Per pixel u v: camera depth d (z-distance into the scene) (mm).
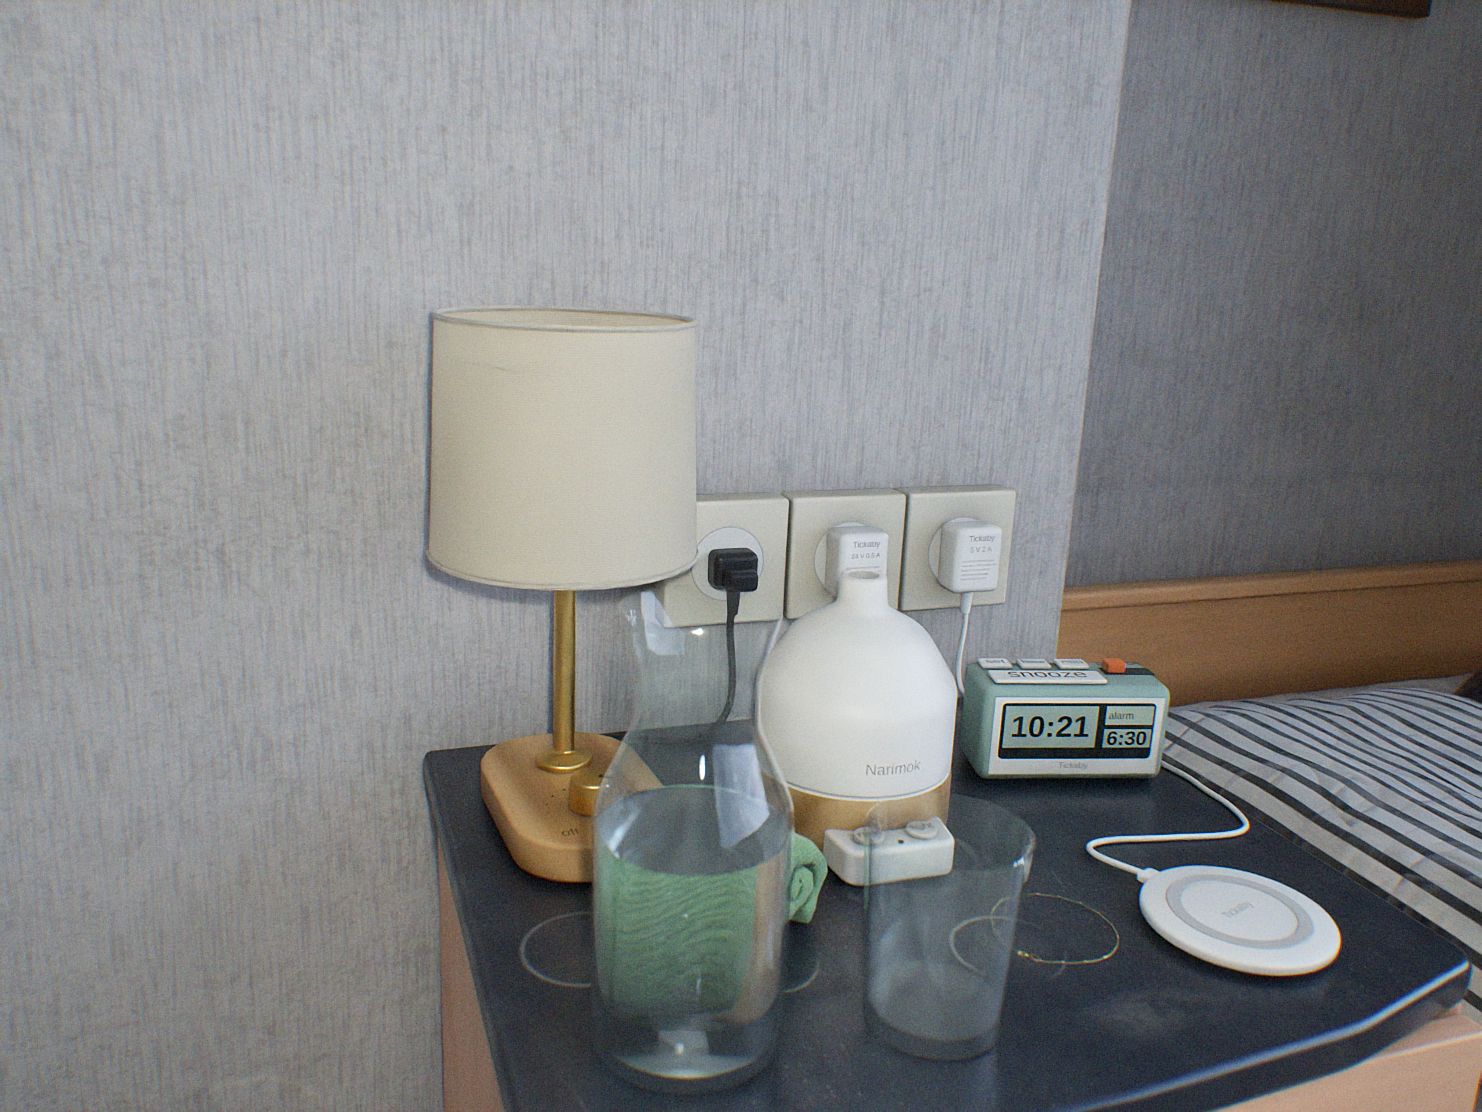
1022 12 799
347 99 679
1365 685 1422
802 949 572
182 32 644
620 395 590
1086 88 829
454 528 614
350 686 762
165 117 652
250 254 682
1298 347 1352
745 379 799
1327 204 1316
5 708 699
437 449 621
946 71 792
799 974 553
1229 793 893
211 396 694
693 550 658
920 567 850
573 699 691
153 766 734
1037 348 867
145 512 697
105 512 690
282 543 727
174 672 725
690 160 751
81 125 640
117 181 652
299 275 693
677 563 637
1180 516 1356
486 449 593
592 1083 478
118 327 669
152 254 666
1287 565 1427
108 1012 763
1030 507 899
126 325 670
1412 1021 560
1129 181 1228
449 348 599
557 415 583
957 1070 494
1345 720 985
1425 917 737
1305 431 1386
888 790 637
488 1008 525
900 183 801
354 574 746
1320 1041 525
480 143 708
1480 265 1410
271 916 783
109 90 640
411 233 707
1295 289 1331
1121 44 829
